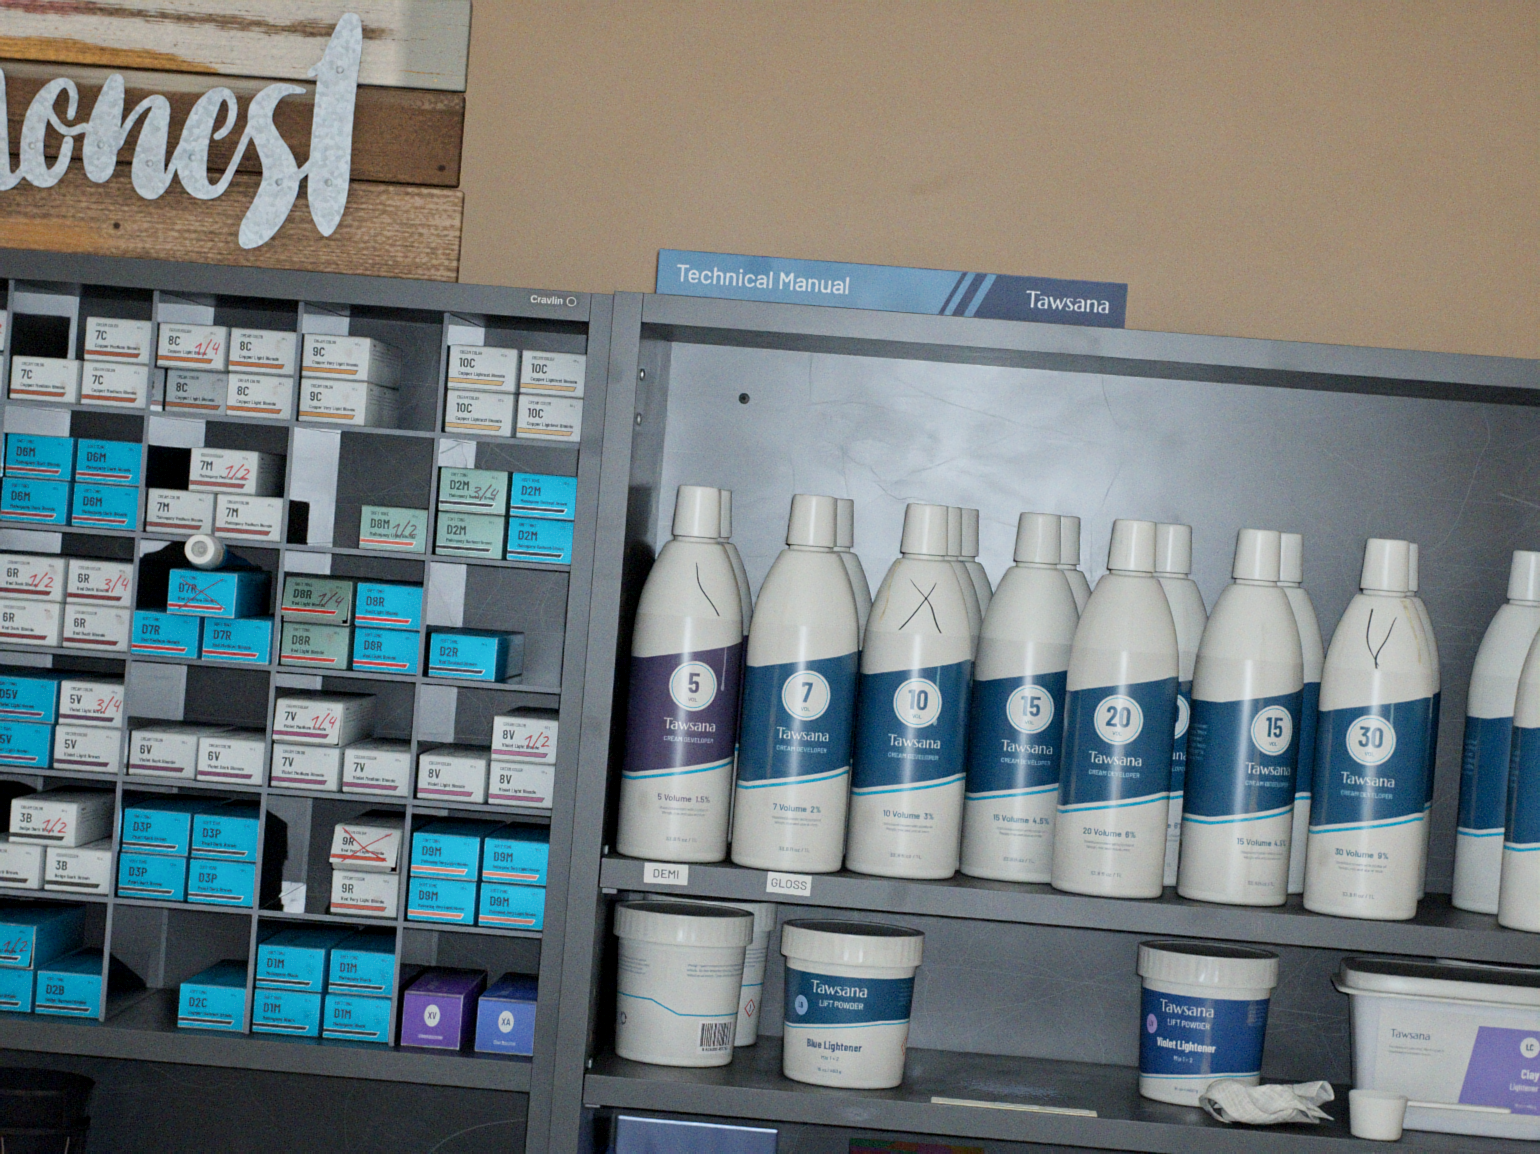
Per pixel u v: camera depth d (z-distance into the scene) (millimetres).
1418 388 2873
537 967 3079
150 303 3089
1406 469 3041
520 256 3084
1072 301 2773
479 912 2876
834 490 3063
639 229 3079
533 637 3077
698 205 3076
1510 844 2782
